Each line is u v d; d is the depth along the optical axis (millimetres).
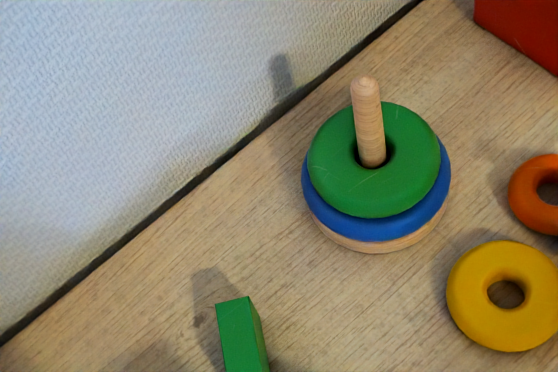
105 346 533
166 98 524
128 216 579
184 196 584
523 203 512
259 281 538
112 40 459
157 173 569
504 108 572
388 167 502
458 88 587
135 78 492
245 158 588
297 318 520
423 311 508
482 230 528
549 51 562
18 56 421
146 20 467
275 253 546
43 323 550
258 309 528
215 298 537
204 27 505
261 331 512
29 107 449
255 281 538
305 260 540
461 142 564
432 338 498
